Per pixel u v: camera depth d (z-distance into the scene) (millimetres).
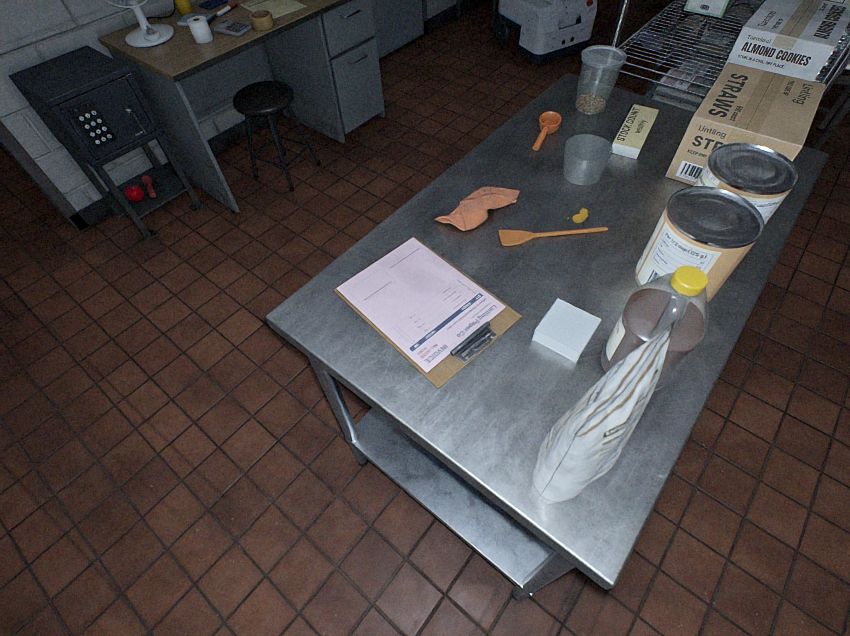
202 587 1422
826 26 1195
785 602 1349
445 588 1399
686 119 1278
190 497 1587
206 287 2165
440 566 1435
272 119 2547
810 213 2329
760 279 927
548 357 834
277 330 915
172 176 2477
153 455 1682
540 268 964
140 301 2127
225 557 1471
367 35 2512
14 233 2441
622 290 922
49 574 1458
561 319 841
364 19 2443
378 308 908
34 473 1656
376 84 2748
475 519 1290
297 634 1342
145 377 1881
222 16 2174
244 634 1346
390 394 800
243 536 1506
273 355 1925
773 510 1500
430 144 2803
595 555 640
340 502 1560
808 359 1829
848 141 2680
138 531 1526
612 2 3990
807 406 1710
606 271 953
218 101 2623
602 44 3521
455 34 3713
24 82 1863
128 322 2056
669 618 1335
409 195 2520
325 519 1529
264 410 1775
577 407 570
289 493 1584
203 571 1449
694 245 766
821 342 1874
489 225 1048
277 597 1400
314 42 2374
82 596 1419
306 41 2409
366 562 1449
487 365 828
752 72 1106
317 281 963
